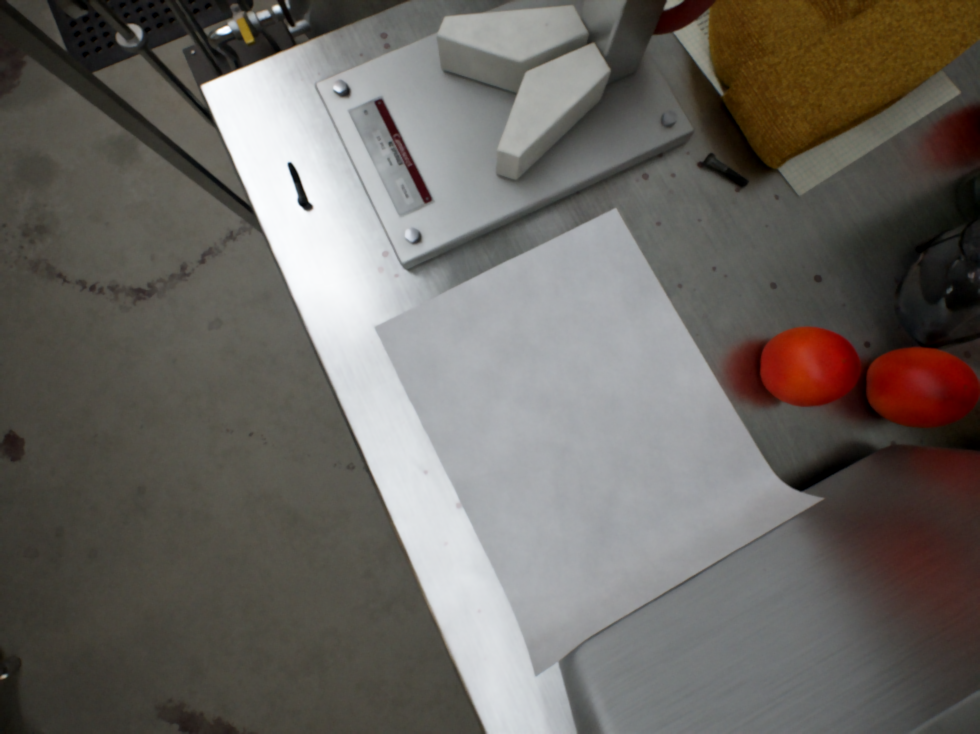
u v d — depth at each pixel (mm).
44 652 1032
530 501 289
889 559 189
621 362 303
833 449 298
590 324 306
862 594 178
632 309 308
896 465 255
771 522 258
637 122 313
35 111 1222
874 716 132
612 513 288
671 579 251
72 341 1135
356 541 1079
